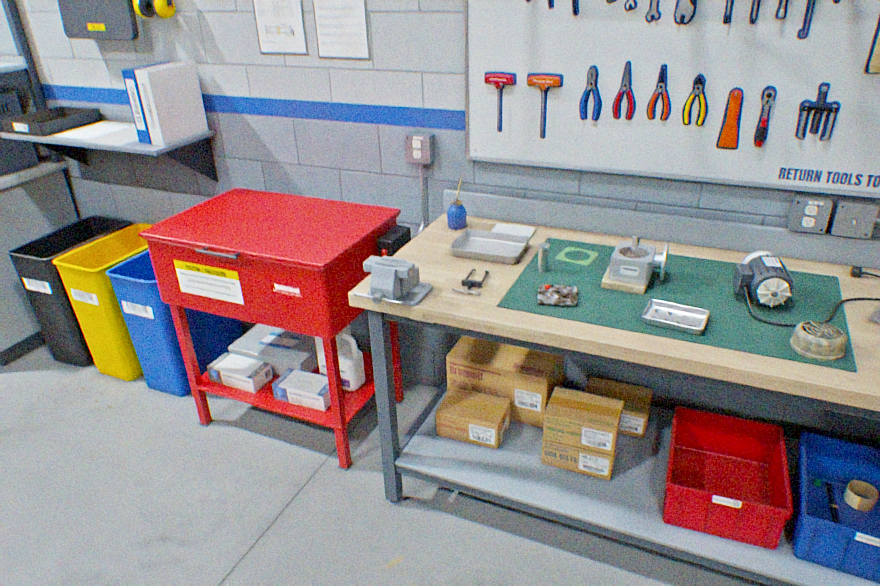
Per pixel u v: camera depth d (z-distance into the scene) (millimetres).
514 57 2194
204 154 2917
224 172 2987
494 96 2282
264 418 2871
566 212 2333
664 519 2000
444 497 2419
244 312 2377
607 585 2063
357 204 2608
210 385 2743
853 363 1548
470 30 2215
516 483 2178
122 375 3149
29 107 3296
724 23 1899
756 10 1853
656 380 2533
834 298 1833
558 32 2101
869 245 1975
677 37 1966
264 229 2398
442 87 2367
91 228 3475
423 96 2413
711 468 2206
